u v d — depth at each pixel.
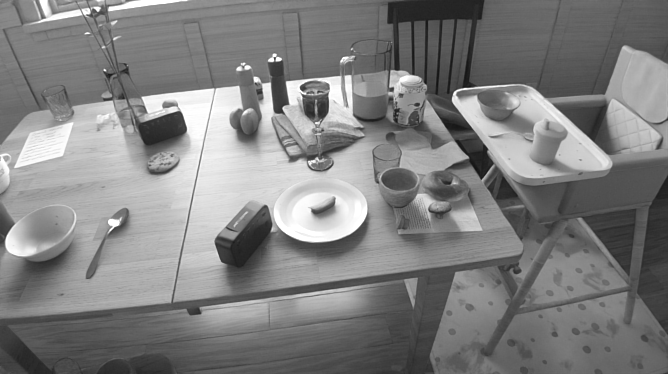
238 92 1.372
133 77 1.779
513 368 1.338
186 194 0.961
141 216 0.906
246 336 1.479
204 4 1.589
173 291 0.745
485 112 1.142
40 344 1.451
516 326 1.463
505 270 1.357
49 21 1.520
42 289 0.749
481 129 1.078
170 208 0.924
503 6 1.805
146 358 0.937
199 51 1.743
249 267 0.782
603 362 1.325
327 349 1.430
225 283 0.754
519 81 2.078
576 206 1.085
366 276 0.755
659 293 1.524
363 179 0.980
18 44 1.591
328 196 0.925
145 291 0.744
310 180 0.954
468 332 1.456
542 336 1.423
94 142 1.164
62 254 0.821
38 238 0.838
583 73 2.095
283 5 1.665
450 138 1.105
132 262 0.800
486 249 0.795
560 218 1.109
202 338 1.477
